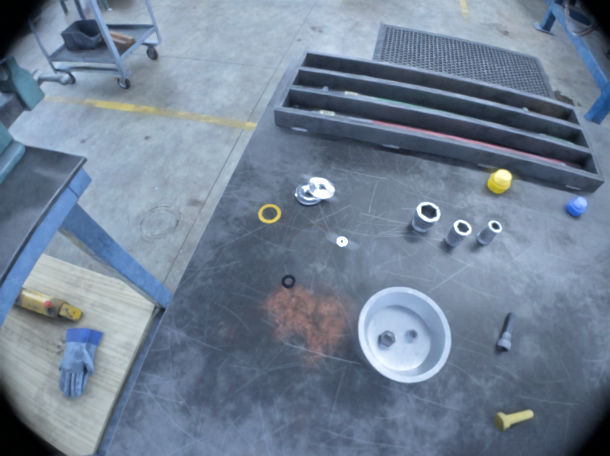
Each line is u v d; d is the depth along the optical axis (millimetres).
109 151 1778
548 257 445
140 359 1030
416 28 2631
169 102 2018
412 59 2317
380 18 2712
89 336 1026
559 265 438
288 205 488
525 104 623
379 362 346
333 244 452
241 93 2067
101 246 710
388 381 357
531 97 606
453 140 521
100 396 941
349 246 451
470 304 407
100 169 1703
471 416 335
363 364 367
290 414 337
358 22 2652
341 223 472
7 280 434
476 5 3021
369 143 563
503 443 317
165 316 393
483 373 360
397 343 367
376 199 497
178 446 315
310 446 320
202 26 2601
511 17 2926
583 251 451
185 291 411
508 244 456
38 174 519
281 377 358
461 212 486
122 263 800
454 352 374
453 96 590
